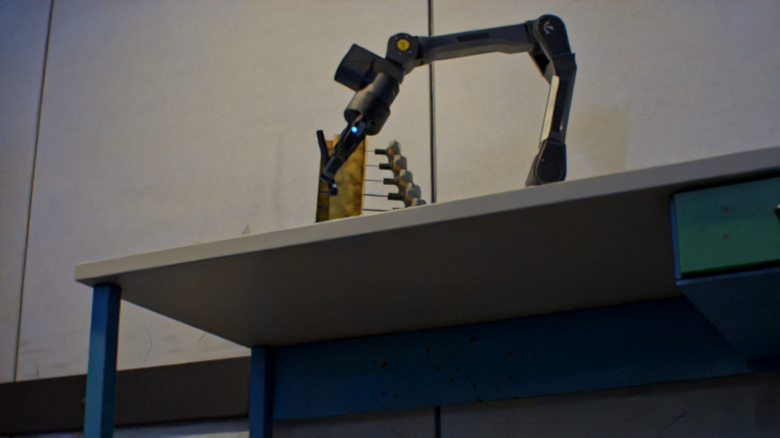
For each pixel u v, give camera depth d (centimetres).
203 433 273.0
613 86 253.3
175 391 276.5
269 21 300.4
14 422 295.7
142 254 211.5
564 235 193.4
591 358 232.7
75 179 314.2
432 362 247.4
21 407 296.1
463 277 215.4
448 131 267.9
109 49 322.9
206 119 300.0
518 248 199.6
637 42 253.8
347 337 257.5
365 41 285.3
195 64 307.2
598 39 258.1
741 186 169.4
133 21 322.0
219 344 278.3
